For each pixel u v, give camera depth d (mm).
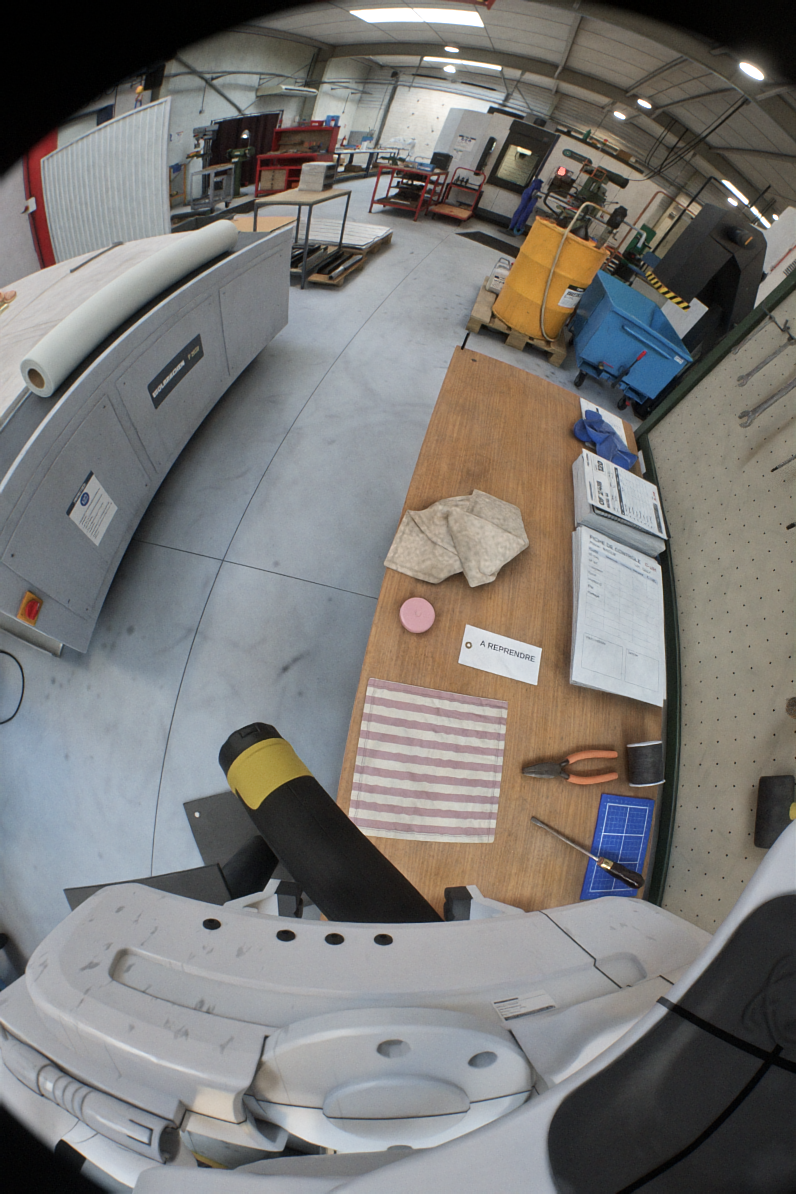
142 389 755
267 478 1408
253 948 69
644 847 538
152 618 1114
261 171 2278
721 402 586
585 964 75
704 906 415
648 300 2123
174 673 1100
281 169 2280
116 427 718
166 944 56
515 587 594
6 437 385
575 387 2342
